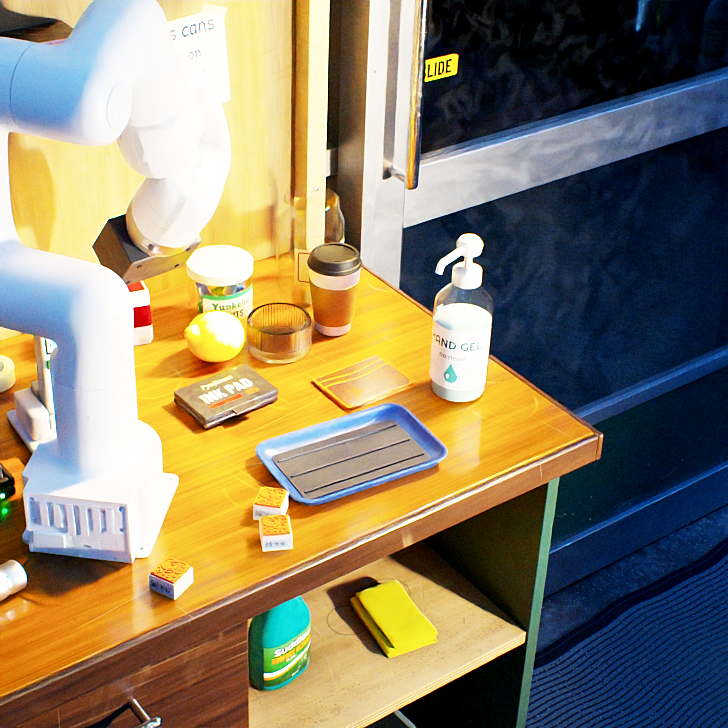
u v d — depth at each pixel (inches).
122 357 53.38
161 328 70.02
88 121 48.00
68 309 51.69
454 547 74.54
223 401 63.86
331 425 63.02
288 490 58.87
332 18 73.75
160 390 65.62
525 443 63.23
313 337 69.84
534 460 62.37
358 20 71.52
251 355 68.31
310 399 65.45
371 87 72.86
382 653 69.81
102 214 68.65
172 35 66.29
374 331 70.50
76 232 68.25
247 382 65.18
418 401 65.63
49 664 51.15
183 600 54.14
